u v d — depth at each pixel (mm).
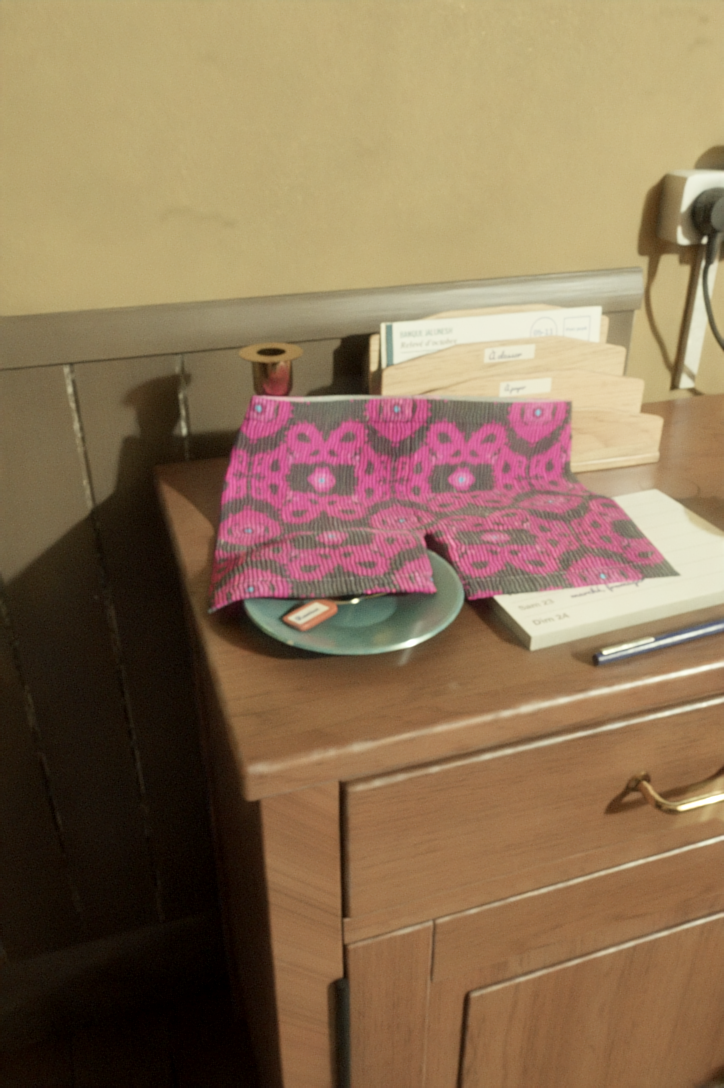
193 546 683
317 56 726
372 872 567
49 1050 1145
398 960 626
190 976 1187
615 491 768
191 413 825
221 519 710
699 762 623
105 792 1002
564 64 793
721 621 577
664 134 854
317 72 732
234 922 1006
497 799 573
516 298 870
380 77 749
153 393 805
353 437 751
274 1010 617
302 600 601
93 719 951
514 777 568
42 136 692
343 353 845
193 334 785
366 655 559
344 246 807
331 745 487
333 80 739
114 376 786
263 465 736
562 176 841
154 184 733
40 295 745
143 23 678
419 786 543
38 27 658
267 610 575
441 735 503
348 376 857
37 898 1045
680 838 667
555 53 786
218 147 735
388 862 568
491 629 584
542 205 849
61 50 669
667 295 941
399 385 795
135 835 1047
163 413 816
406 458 742
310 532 689
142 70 692
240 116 729
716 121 865
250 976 897
